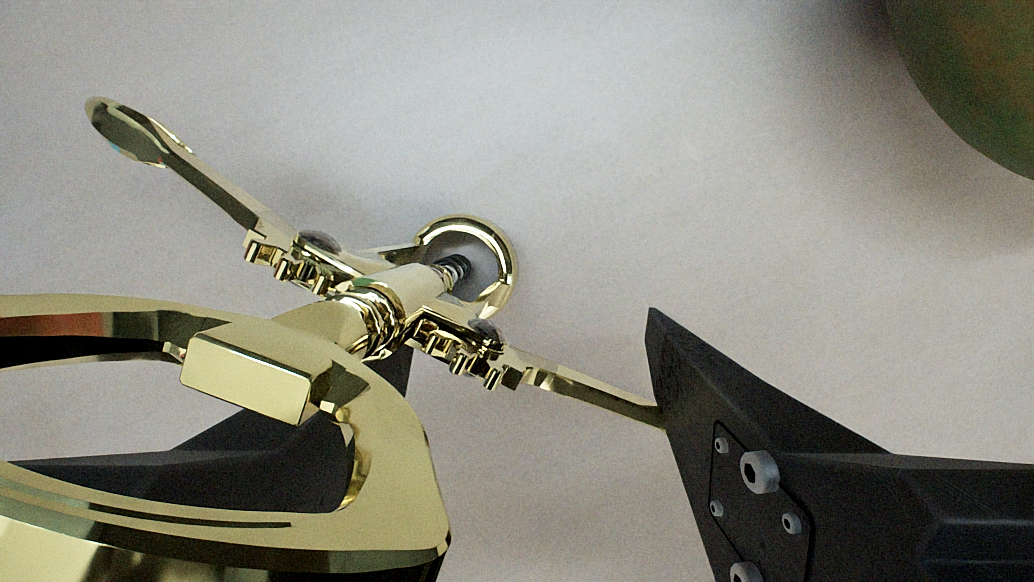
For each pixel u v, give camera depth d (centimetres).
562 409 17.8
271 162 17.2
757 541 7.9
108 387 18.6
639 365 17.4
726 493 8.7
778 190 16.4
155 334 5.0
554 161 16.7
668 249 16.9
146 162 11.5
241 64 16.9
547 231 17.0
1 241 18.1
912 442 17.3
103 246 17.9
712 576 18.3
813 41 15.8
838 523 6.1
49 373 18.7
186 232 17.7
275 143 17.1
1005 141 11.2
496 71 16.5
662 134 16.4
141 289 18.1
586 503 18.2
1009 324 16.6
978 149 12.3
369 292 7.9
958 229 16.3
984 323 16.6
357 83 16.7
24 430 19.0
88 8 16.9
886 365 17.0
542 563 18.6
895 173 16.2
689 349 10.2
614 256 17.0
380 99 16.8
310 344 5.6
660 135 16.4
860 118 16.0
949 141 16.0
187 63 17.0
